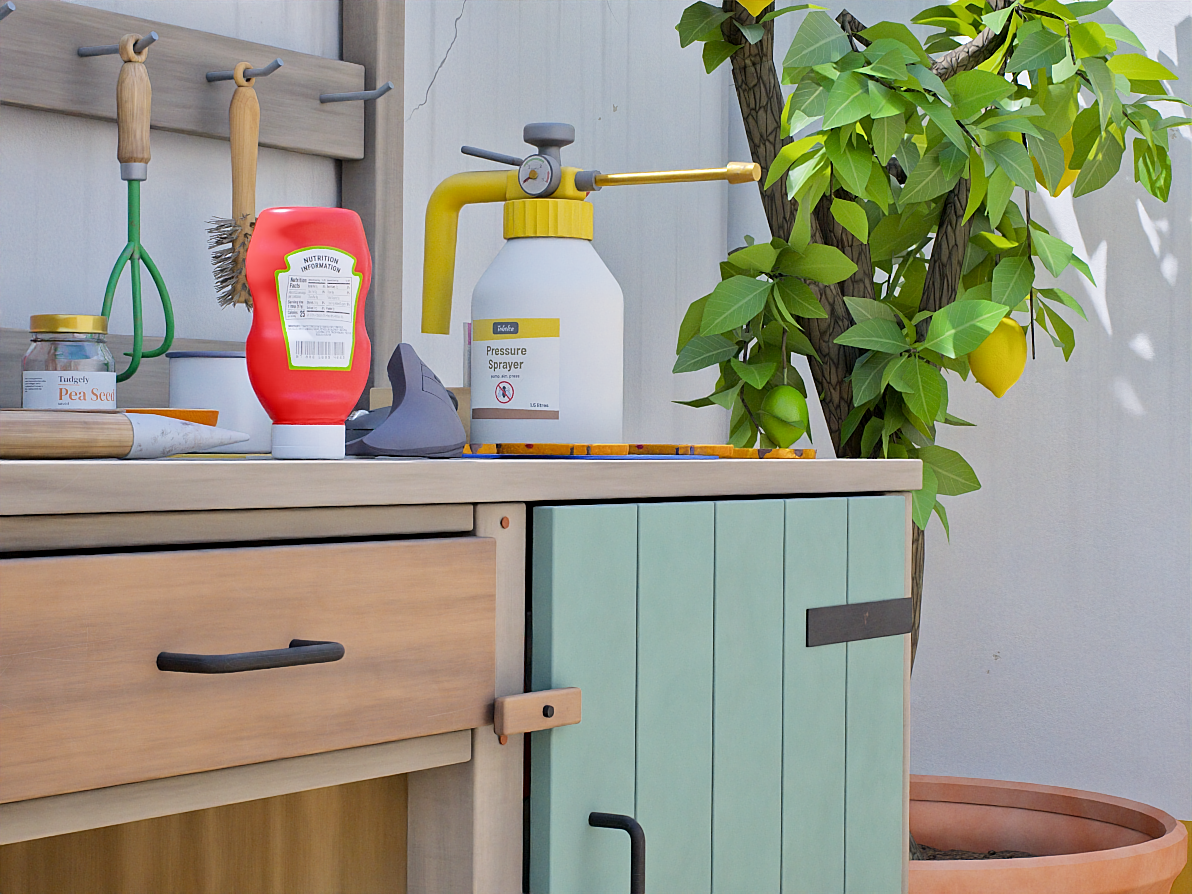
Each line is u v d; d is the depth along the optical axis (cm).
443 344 259.8
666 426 298.5
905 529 216.1
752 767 188.9
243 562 139.1
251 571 139.7
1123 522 283.8
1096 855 234.4
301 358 153.3
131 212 205.5
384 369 242.6
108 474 131.1
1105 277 285.0
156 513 136.3
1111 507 284.6
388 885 167.7
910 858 255.2
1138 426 282.9
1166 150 269.0
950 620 294.8
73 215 213.9
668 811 178.4
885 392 254.3
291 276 153.2
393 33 243.3
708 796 183.2
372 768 152.7
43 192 210.8
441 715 155.2
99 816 132.6
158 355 210.0
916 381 244.2
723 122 309.5
